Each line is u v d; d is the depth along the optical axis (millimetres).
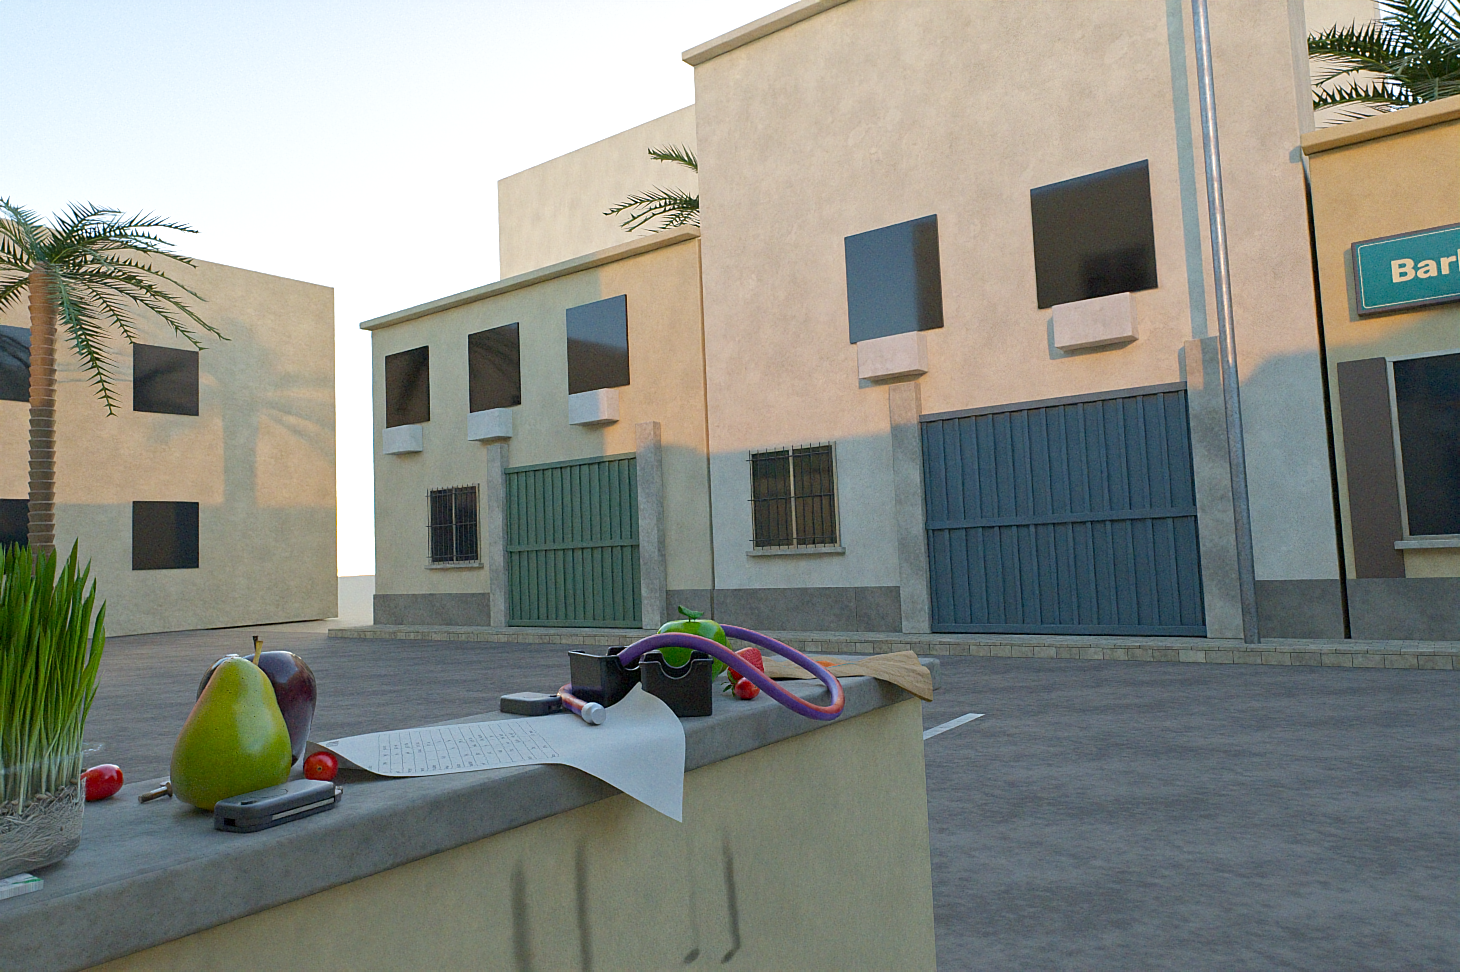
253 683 624
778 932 951
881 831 1130
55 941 454
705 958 859
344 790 646
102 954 469
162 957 508
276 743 615
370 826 588
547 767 705
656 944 810
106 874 484
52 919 454
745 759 930
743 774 925
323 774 657
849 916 1059
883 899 1121
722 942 880
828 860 1034
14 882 464
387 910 614
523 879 703
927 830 1225
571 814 746
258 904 530
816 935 1004
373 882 608
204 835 549
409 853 608
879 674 1114
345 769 714
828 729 1055
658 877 819
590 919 753
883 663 1162
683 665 963
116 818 597
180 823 578
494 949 678
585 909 749
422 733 849
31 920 447
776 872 956
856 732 1102
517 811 679
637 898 796
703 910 862
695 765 839
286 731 632
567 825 742
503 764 704
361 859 581
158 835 553
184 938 518
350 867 575
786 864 971
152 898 488
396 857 600
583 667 982
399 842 603
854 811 1085
